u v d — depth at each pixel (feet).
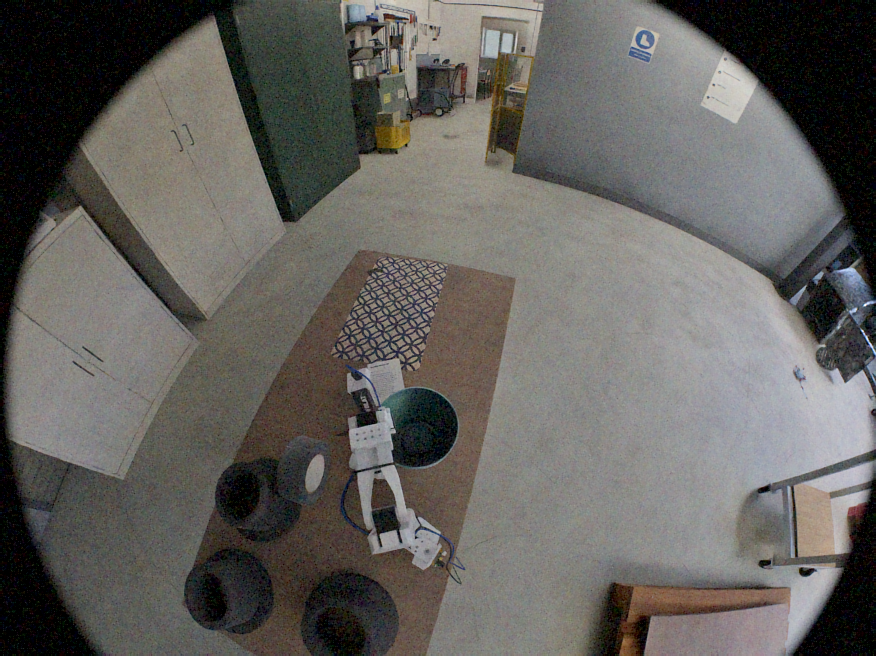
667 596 2.575
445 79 13.704
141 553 2.848
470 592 3.114
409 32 8.998
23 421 1.583
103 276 2.459
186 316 5.153
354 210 6.989
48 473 2.778
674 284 6.142
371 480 1.154
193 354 4.659
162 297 4.770
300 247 6.178
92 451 2.728
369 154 9.369
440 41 12.169
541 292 5.558
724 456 3.939
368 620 1.214
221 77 2.759
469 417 2.131
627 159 6.755
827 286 5.085
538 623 2.899
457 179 8.075
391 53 8.884
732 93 3.509
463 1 9.392
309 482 1.755
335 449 1.981
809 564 1.961
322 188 7.196
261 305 5.252
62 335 2.043
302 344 2.405
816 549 2.234
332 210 7.027
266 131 4.417
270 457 1.922
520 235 6.538
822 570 2.562
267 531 1.611
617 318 5.347
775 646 1.769
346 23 5.596
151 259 3.511
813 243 5.195
